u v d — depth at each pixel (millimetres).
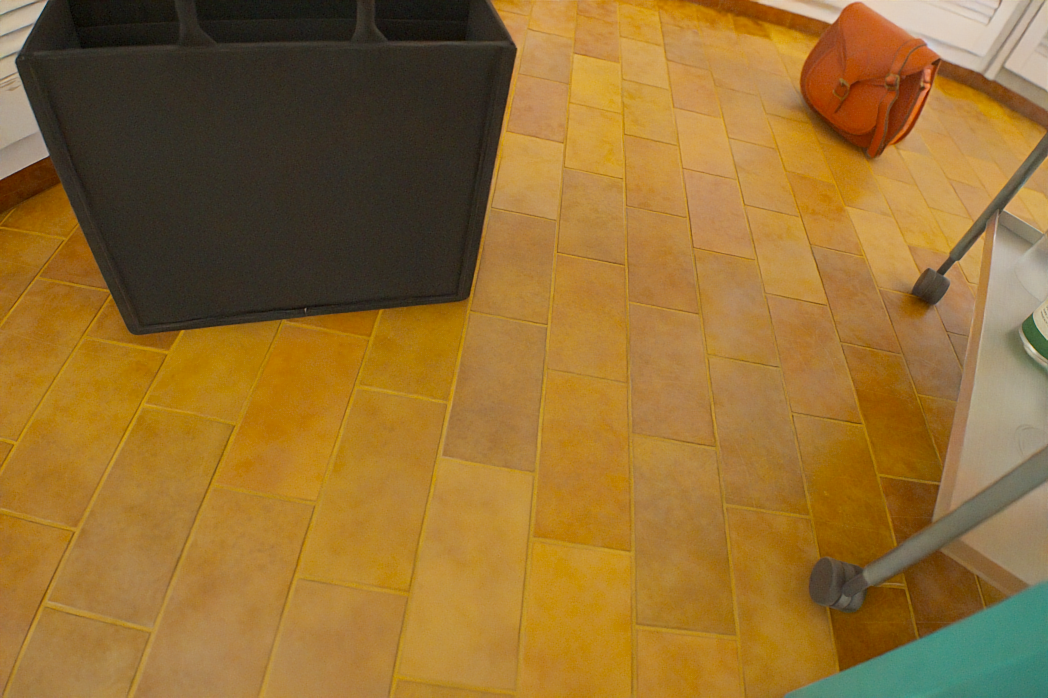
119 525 551
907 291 995
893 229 1107
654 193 1035
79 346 661
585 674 547
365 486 623
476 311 800
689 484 692
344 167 602
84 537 537
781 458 736
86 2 533
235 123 532
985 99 1677
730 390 790
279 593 544
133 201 557
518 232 911
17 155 734
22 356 638
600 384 759
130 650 488
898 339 915
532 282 850
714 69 1393
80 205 538
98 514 553
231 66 492
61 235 756
